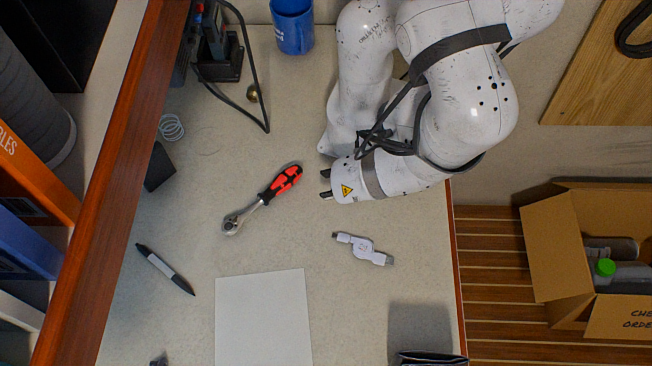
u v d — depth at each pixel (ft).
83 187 1.159
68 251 0.952
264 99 3.067
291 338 2.324
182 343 2.335
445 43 1.473
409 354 1.962
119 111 1.121
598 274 4.123
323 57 3.226
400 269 2.476
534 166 4.831
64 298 0.905
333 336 2.323
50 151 1.152
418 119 1.748
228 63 3.007
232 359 2.287
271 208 2.679
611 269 4.059
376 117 2.574
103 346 2.343
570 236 4.237
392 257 2.510
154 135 1.270
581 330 4.787
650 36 3.355
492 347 4.739
